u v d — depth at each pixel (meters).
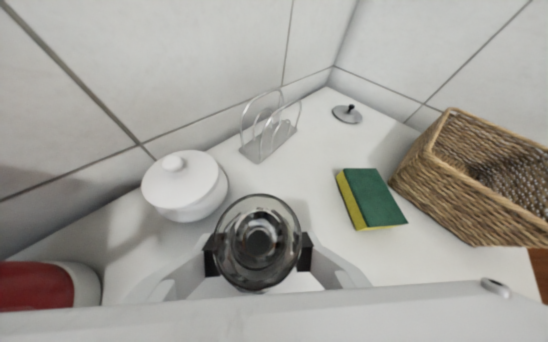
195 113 0.217
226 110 0.258
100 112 0.143
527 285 0.199
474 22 0.274
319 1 0.265
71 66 0.115
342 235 0.207
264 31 0.221
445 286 0.050
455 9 0.279
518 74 0.274
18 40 0.095
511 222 0.169
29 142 0.122
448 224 0.226
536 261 0.411
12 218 0.142
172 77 0.169
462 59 0.305
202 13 0.155
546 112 0.277
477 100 0.322
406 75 0.374
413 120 0.416
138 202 0.197
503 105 0.303
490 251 0.222
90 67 0.122
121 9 0.117
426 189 0.221
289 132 0.322
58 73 0.113
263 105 0.326
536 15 0.236
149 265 0.160
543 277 0.421
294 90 0.385
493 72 0.290
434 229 0.231
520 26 0.249
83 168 0.160
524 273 0.209
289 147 0.299
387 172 0.293
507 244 0.186
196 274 0.070
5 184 0.126
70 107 0.127
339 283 0.058
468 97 0.328
